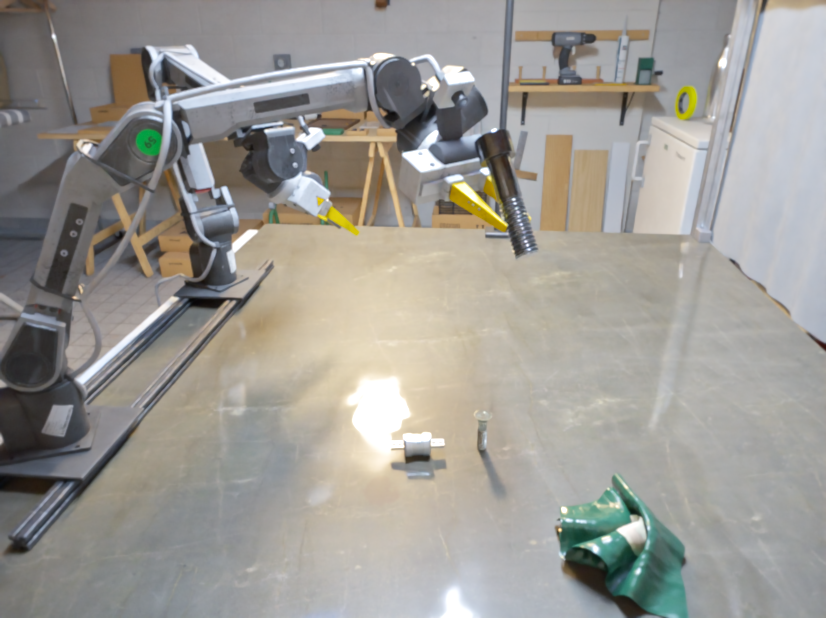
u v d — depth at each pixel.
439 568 0.586
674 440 0.762
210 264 1.124
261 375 0.914
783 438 0.764
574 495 0.675
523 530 0.629
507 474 0.707
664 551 0.570
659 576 0.558
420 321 1.076
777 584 0.565
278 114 0.650
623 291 1.190
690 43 3.011
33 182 3.686
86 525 0.640
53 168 3.631
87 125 3.017
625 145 3.178
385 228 1.575
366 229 1.568
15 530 0.608
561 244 1.448
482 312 1.108
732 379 0.892
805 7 1.085
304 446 0.758
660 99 3.139
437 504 0.664
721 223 1.396
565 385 0.881
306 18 3.131
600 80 2.979
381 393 0.866
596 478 0.700
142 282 3.072
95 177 0.604
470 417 0.811
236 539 0.621
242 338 1.023
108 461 0.735
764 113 1.218
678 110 2.307
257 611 0.544
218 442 0.767
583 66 3.049
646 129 3.209
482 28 3.072
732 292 1.180
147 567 0.590
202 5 3.152
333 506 0.663
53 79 3.397
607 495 0.625
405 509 0.657
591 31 2.957
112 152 0.593
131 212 3.708
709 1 2.924
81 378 0.916
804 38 1.077
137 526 0.638
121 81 3.249
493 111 3.244
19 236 3.776
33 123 3.520
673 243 1.447
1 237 3.761
